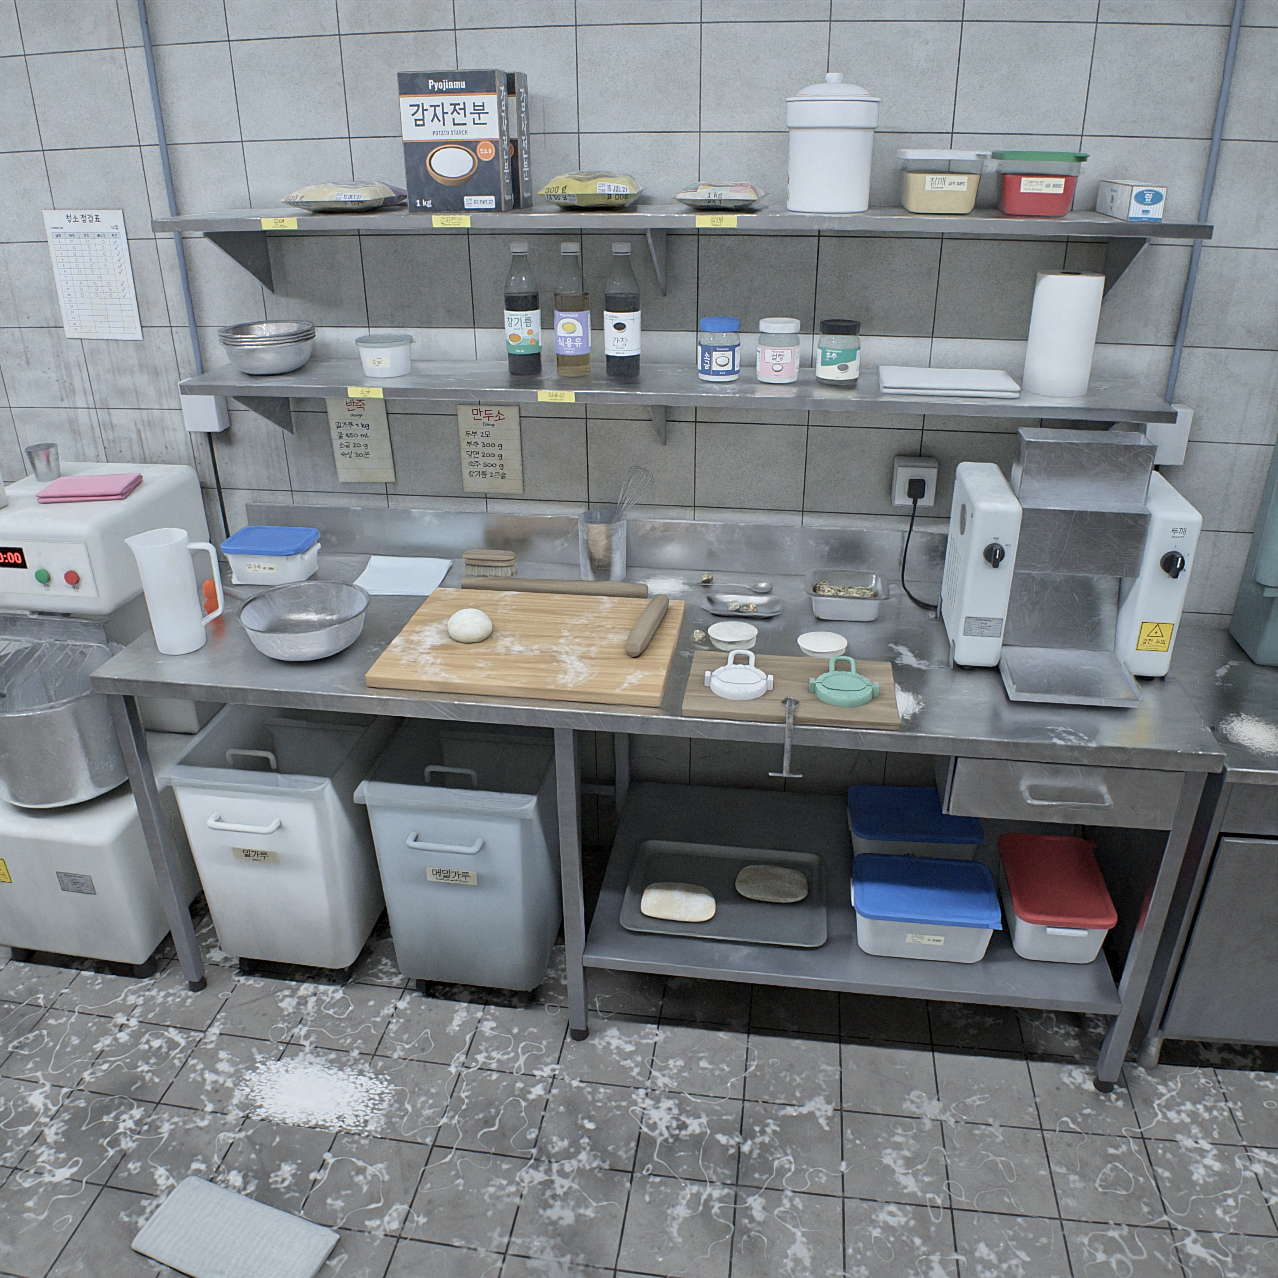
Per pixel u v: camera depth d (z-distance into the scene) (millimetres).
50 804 2240
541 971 2285
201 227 2011
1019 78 1943
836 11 1941
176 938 2319
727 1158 1988
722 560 2441
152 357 2457
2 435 2610
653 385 2081
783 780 2705
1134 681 1856
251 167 2230
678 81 2036
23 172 2305
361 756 2308
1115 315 2101
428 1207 1894
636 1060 2209
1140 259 2048
